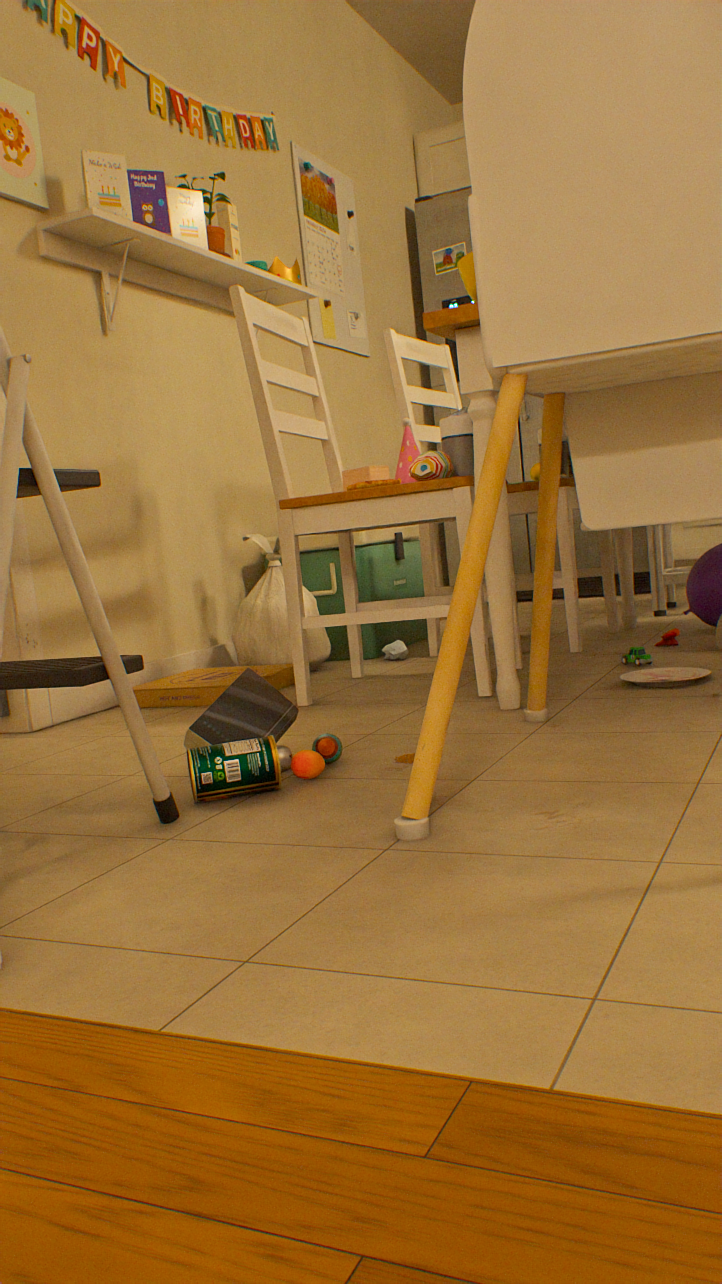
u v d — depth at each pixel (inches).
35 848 51.43
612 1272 18.77
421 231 171.60
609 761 57.17
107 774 67.64
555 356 48.39
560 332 48.02
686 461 58.25
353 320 151.83
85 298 98.22
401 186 172.92
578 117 45.25
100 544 98.48
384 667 107.59
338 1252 20.04
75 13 98.16
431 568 110.81
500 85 46.39
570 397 60.24
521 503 105.15
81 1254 20.76
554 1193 21.13
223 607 117.37
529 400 167.69
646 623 123.40
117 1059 28.74
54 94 95.63
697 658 91.58
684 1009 28.26
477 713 75.86
